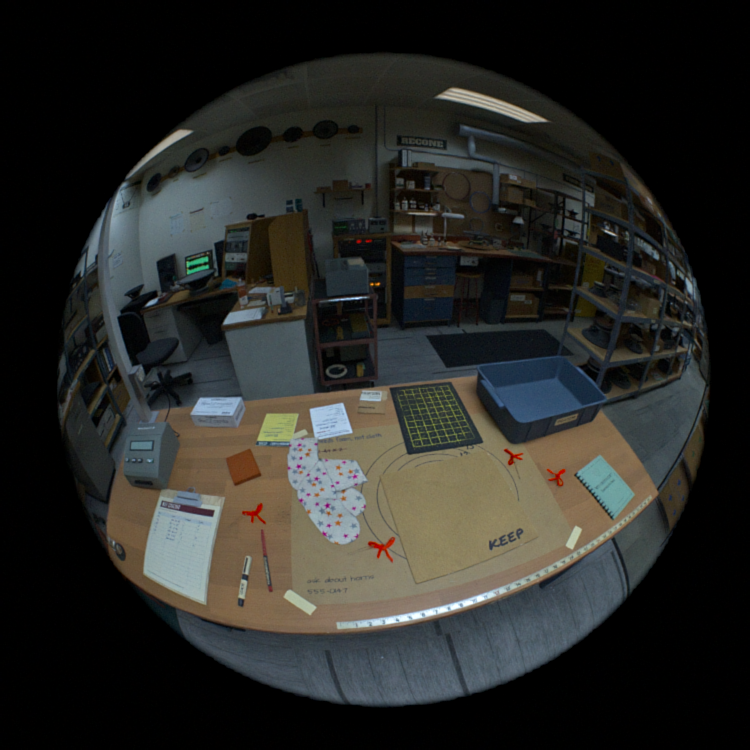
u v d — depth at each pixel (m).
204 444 0.798
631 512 0.534
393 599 0.469
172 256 2.684
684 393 2.268
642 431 1.889
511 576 0.486
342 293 1.968
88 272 1.310
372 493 0.691
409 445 0.816
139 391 0.770
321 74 1.119
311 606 0.447
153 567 0.415
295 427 0.877
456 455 0.785
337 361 2.548
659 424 1.917
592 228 3.528
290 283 2.201
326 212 3.062
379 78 1.369
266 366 2.065
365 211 3.137
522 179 2.876
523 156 2.850
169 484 0.655
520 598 1.044
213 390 2.460
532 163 2.914
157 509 0.571
